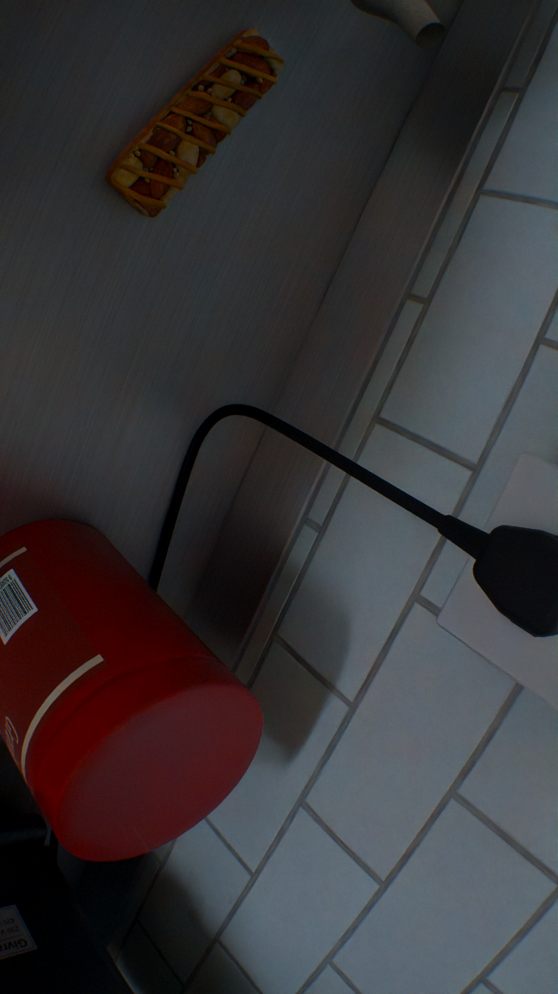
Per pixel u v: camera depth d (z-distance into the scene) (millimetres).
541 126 298
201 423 372
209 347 350
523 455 249
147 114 257
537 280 297
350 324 370
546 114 296
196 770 271
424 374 338
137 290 303
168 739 246
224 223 315
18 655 257
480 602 255
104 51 228
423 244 339
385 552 344
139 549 386
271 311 366
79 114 237
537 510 242
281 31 274
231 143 293
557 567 211
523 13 300
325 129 324
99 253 279
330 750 353
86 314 291
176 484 382
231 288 339
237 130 291
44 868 375
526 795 273
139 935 457
